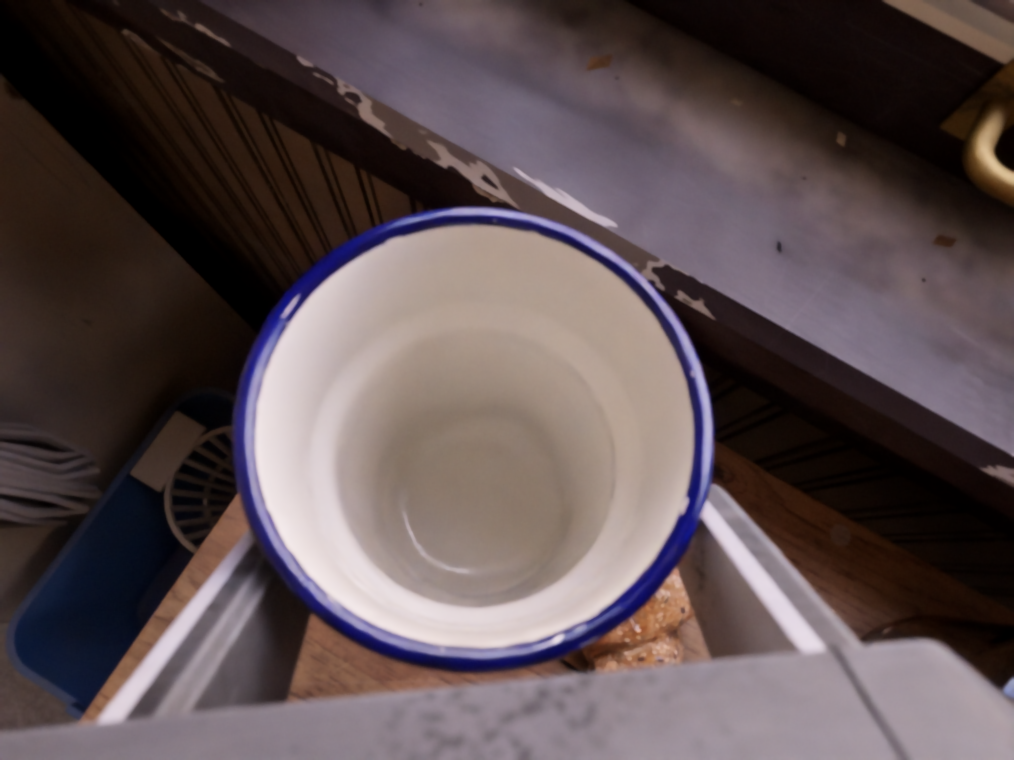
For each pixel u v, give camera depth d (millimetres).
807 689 58
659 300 121
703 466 111
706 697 58
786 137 267
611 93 267
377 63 263
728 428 519
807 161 265
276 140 492
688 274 250
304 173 519
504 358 174
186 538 834
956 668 59
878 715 54
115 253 675
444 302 149
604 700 58
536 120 261
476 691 60
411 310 147
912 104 247
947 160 260
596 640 102
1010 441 243
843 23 234
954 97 236
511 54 268
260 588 104
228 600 98
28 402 675
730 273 251
